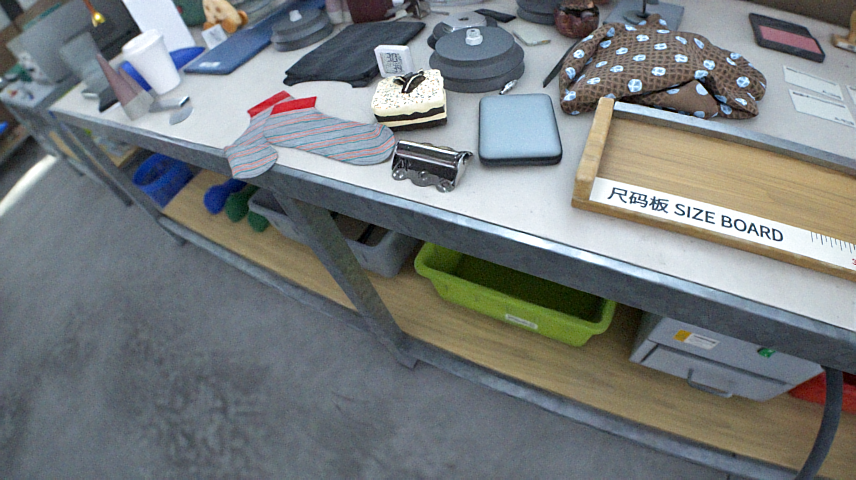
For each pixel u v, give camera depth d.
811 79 0.395
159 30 0.795
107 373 1.206
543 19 0.572
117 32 1.506
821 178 0.283
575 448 0.851
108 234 1.741
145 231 1.685
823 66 0.413
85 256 1.672
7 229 2.097
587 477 0.799
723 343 0.549
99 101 0.816
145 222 1.731
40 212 2.100
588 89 0.393
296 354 1.155
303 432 0.993
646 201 0.307
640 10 0.529
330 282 1.063
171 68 0.687
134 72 0.708
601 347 0.815
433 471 0.879
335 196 0.420
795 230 0.258
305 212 0.520
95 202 1.976
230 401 1.081
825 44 0.450
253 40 0.748
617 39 0.426
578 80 0.426
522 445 0.883
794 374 0.507
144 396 1.126
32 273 1.692
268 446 0.977
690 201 0.298
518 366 0.828
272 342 1.195
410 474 0.882
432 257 0.891
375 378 1.067
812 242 0.247
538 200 0.347
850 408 0.544
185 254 1.527
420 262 0.848
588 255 0.303
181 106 0.632
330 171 0.425
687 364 0.642
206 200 1.302
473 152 0.403
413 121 0.429
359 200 0.401
